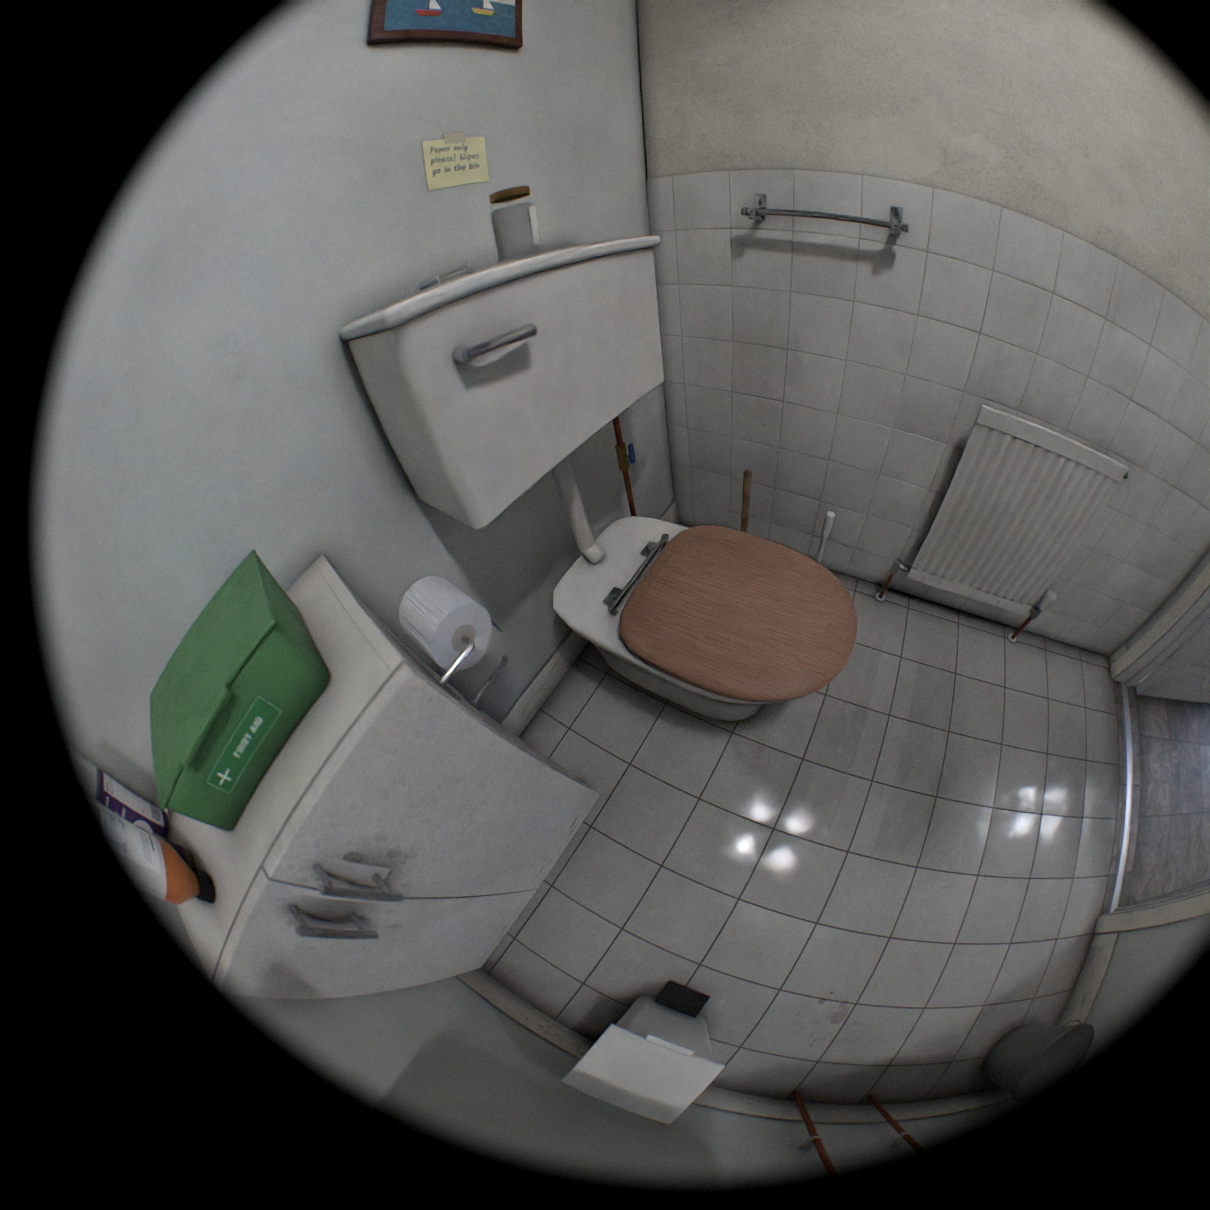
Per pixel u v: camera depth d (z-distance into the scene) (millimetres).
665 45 417
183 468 159
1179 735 493
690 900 613
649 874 664
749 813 774
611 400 627
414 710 279
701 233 778
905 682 990
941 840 633
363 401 396
